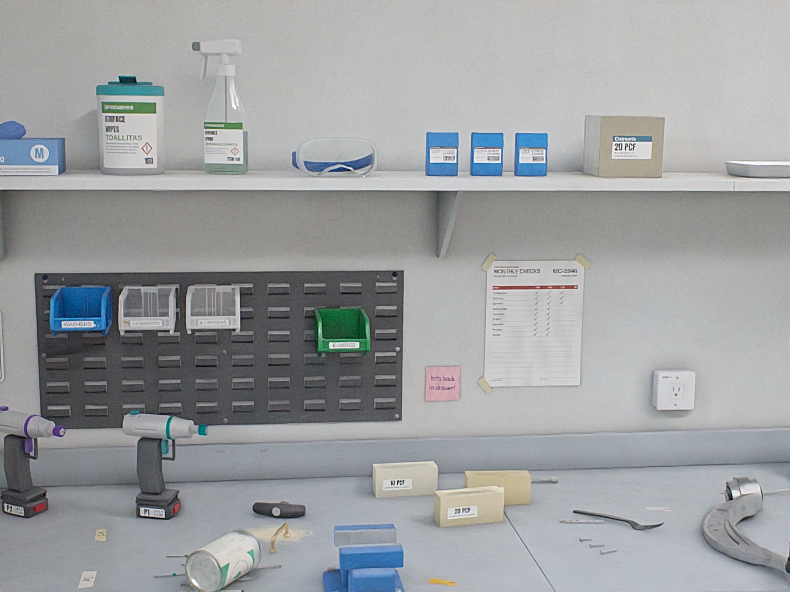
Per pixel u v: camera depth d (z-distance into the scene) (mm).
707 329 2537
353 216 2382
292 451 2432
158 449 2193
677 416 2563
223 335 2383
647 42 2405
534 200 2430
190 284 2355
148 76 2276
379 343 2432
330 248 2387
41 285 2313
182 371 2384
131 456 2385
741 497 2205
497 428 2508
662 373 2500
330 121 2341
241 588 1896
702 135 2457
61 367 2338
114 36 2253
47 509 2234
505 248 2440
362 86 2338
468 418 2495
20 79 2243
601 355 2513
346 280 2399
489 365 2477
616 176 2258
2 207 2281
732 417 2582
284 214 2361
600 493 2379
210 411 2398
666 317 2518
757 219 2508
